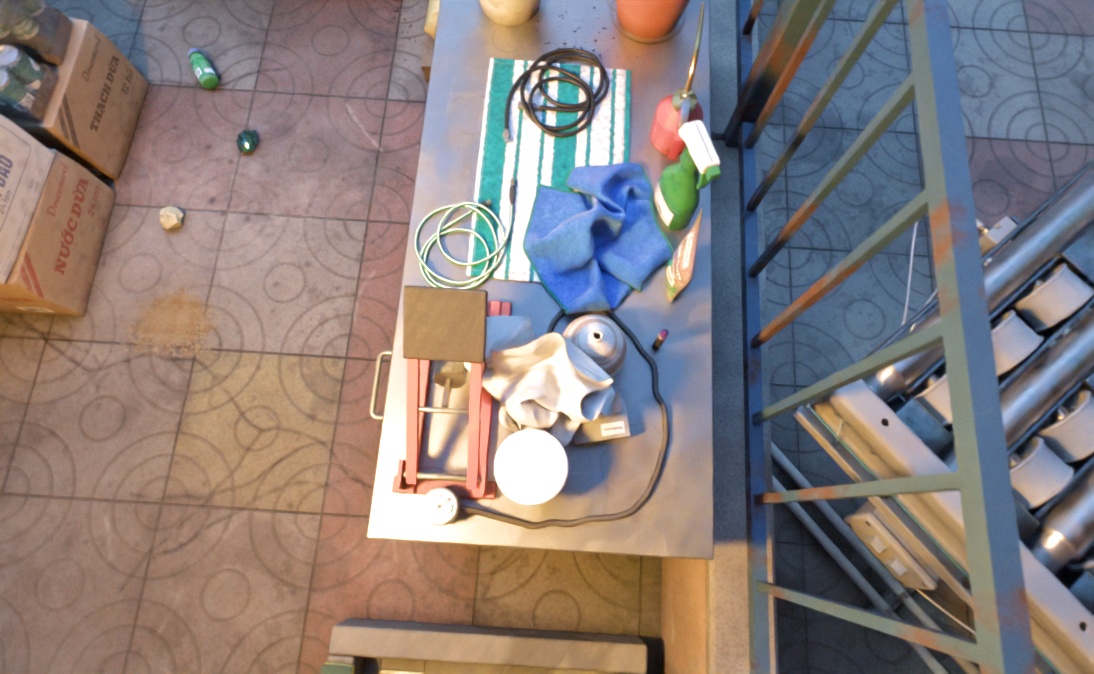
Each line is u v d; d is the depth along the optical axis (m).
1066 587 1.014
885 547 1.168
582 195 1.119
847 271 0.835
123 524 1.659
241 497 1.683
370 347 1.802
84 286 1.802
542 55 1.194
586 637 1.533
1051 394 1.026
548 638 1.491
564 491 0.987
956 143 0.626
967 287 0.584
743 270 1.266
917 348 0.657
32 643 1.577
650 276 1.088
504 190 1.122
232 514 1.671
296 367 1.782
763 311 1.328
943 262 0.609
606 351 0.950
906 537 1.118
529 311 1.067
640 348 1.044
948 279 0.599
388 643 1.475
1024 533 0.969
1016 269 1.094
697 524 0.977
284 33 2.089
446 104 1.174
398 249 1.886
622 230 1.103
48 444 1.711
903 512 1.136
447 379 0.954
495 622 1.611
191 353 1.787
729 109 1.461
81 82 1.745
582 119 1.156
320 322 1.820
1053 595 0.910
